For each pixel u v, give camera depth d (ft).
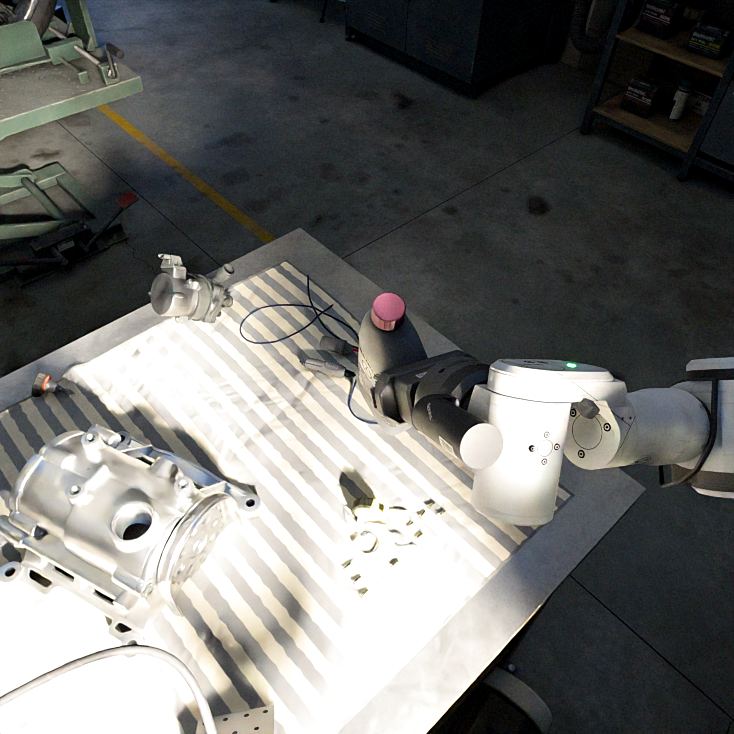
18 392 3.231
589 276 8.258
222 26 13.160
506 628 2.525
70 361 3.376
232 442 3.062
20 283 7.806
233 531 2.759
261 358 3.423
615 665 5.107
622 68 11.682
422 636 2.491
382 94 11.395
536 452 1.524
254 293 3.761
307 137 10.345
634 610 5.403
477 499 1.614
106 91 7.094
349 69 12.017
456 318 7.675
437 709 2.326
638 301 7.968
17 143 9.977
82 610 2.519
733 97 8.644
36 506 2.409
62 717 2.270
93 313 7.556
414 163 9.922
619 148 10.396
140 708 2.297
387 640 2.477
